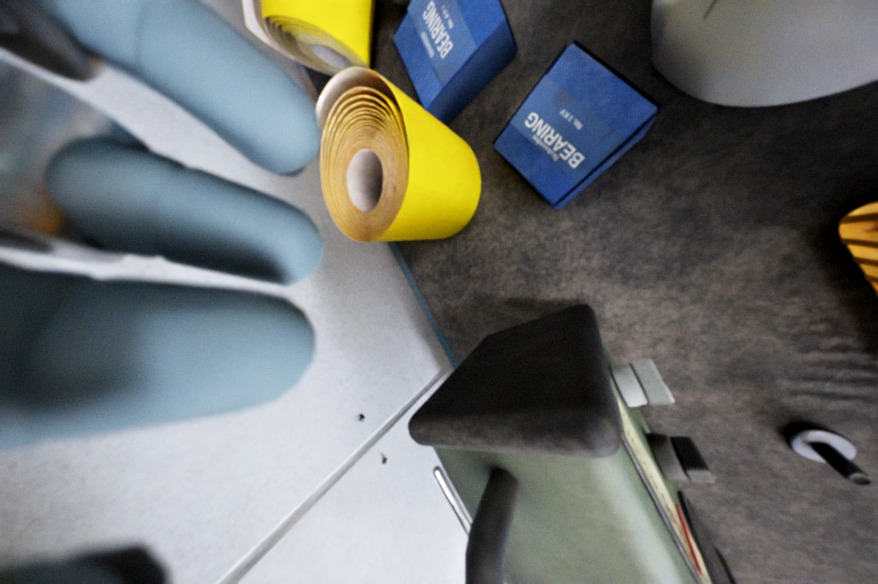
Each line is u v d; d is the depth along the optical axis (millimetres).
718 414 155
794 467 139
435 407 132
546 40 157
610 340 185
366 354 288
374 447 245
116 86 203
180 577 126
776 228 120
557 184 151
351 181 166
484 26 147
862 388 116
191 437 153
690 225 140
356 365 271
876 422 116
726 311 140
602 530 80
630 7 129
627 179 153
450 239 252
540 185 157
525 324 209
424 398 325
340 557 183
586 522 83
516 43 167
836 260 111
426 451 290
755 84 100
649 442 143
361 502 213
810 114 104
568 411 76
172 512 134
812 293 118
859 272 108
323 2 175
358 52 209
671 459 124
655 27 120
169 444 145
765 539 156
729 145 122
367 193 180
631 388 126
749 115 115
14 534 99
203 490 147
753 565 164
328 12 179
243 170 266
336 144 161
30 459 109
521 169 162
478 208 223
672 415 172
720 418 155
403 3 204
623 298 172
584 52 125
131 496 126
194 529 137
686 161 134
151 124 212
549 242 194
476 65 164
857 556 131
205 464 153
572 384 87
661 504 86
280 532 167
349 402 247
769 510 151
